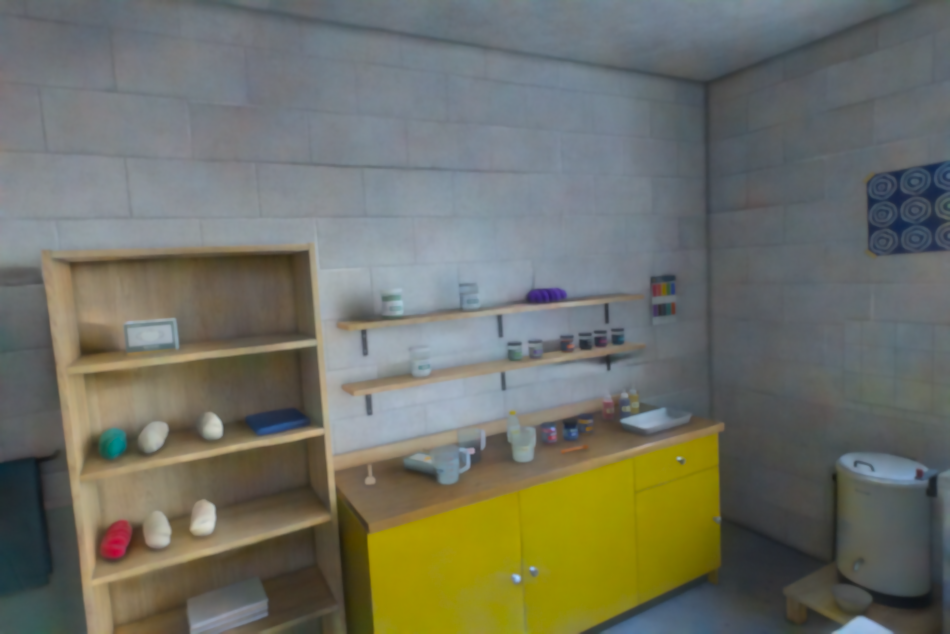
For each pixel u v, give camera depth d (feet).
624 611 8.887
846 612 8.074
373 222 8.202
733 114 11.016
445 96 8.658
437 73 8.572
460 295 8.654
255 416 7.174
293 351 7.711
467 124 8.871
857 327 9.378
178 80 6.897
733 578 9.894
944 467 8.532
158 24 6.767
